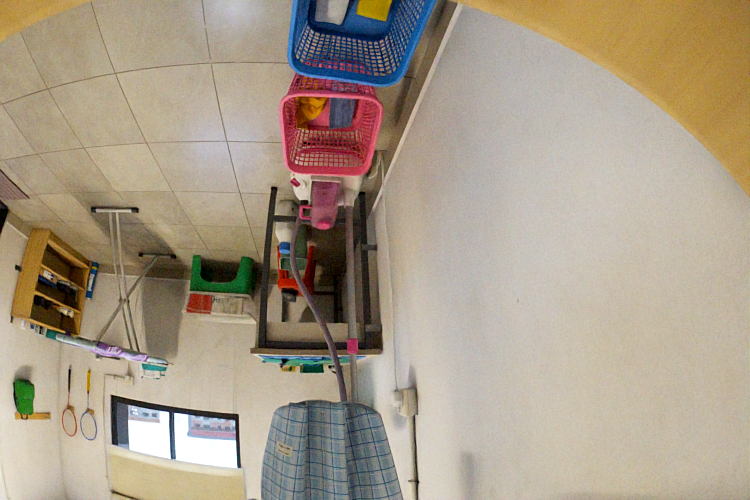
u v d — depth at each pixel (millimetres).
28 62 521
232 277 2639
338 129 1158
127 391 1992
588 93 305
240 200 1608
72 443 1575
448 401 668
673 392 176
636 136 242
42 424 1367
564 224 370
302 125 1106
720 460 90
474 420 546
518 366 443
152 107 939
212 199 1574
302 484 508
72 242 1900
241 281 2258
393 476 525
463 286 653
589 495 234
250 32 752
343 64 866
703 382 144
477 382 558
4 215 1246
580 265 338
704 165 161
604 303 293
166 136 1096
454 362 663
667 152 204
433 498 657
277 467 524
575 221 349
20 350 1333
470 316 614
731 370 116
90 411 1779
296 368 2446
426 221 882
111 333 2154
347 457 565
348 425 605
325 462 540
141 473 1684
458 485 553
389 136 1236
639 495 166
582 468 264
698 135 54
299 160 1081
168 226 1808
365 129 1054
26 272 1449
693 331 169
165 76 829
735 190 128
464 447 564
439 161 798
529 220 446
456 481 565
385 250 1326
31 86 618
